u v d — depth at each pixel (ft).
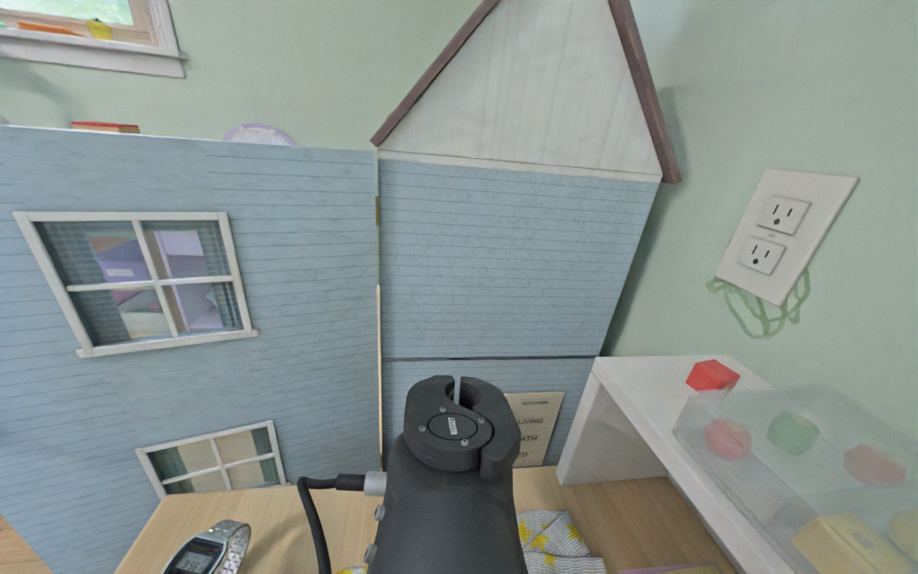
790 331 0.934
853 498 0.616
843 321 0.822
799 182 0.904
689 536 1.035
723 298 1.132
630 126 1.136
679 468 0.662
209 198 0.917
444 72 0.987
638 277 1.544
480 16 0.899
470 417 0.584
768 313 0.991
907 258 0.720
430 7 4.549
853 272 0.806
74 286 0.893
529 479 1.160
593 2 0.961
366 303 1.250
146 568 0.842
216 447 1.284
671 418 0.761
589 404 0.983
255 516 0.973
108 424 1.085
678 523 1.068
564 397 1.713
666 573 0.932
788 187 0.930
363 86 4.854
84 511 1.189
